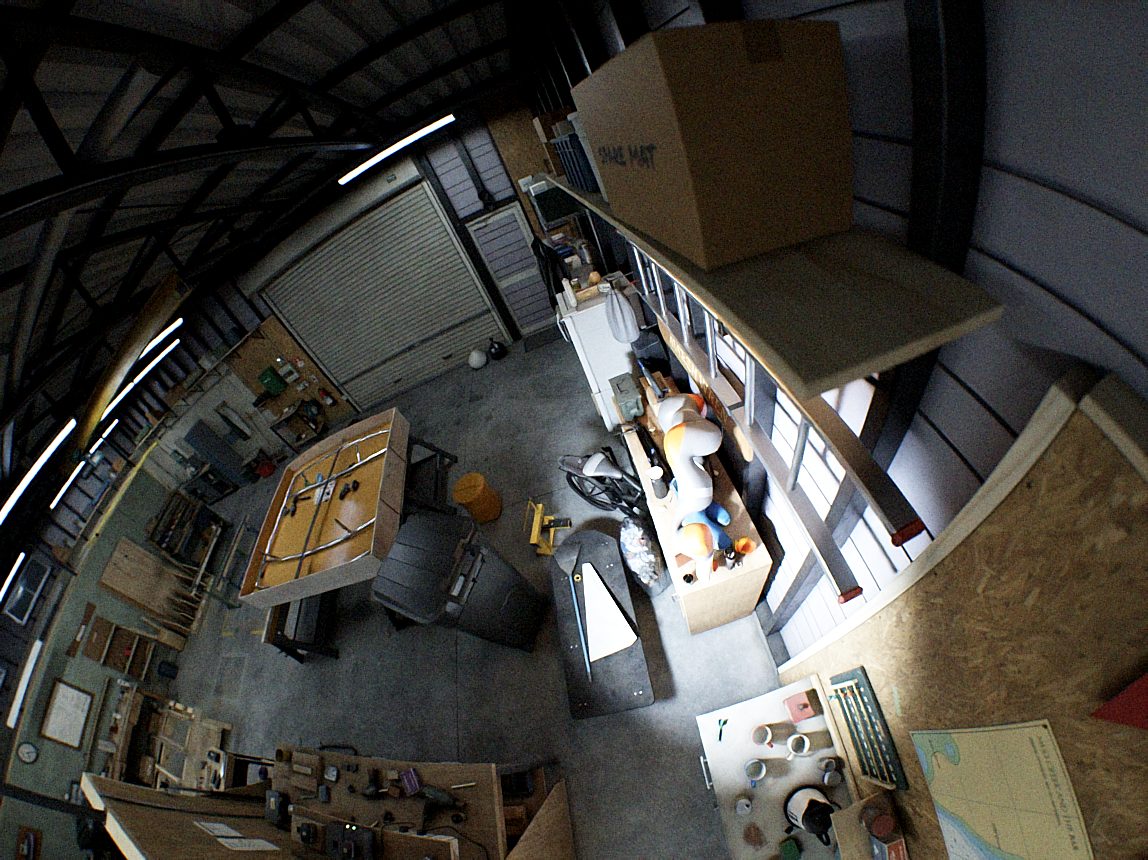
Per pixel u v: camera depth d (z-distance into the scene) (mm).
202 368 4775
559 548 2629
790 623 1600
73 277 948
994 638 271
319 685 2737
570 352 4980
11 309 706
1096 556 121
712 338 1190
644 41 246
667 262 500
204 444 5660
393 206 4026
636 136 407
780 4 306
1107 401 113
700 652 2064
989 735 234
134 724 2118
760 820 809
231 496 6583
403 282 4797
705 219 382
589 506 3194
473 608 1920
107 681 2253
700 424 1308
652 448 2008
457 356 5803
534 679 2311
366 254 4399
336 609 3349
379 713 2408
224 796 1215
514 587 2293
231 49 764
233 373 5199
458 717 2247
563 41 1276
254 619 3656
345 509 3074
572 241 3749
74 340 1590
